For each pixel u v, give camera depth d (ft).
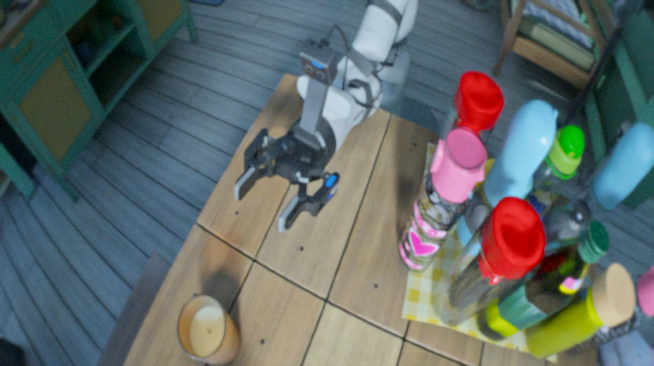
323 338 1.398
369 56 1.888
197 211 4.450
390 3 1.751
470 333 1.392
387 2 1.751
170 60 6.250
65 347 3.236
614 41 3.443
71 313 3.505
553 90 6.085
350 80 1.798
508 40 5.459
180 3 5.676
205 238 1.630
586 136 5.423
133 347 1.308
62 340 3.276
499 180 1.232
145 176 4.739
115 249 4.074
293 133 1.483
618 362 2.904
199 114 5.413
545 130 0.956
